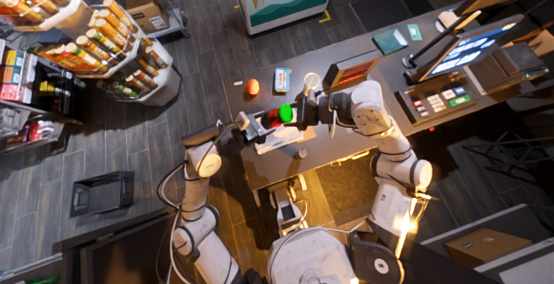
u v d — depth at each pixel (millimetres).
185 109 1940
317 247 429
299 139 813
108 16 1121
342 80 855
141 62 1470
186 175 372
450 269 1027
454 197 1522
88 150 1874
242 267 1475
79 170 1816
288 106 503
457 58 685
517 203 1432
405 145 389
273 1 1756
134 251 936
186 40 2221
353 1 2227
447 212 1493
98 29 1131
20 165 1876
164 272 1078
